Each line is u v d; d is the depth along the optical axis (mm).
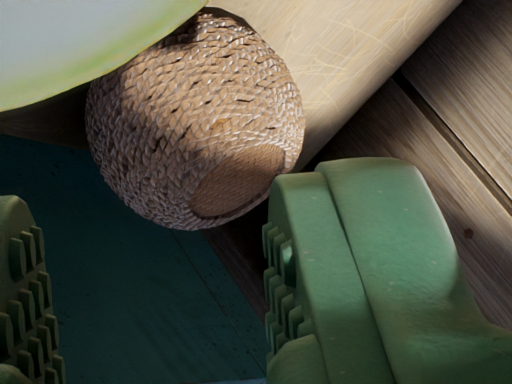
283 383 53
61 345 411
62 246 465
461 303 57
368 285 58
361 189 67
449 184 538
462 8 545
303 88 513
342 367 52
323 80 518
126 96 380
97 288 459
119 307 460
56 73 270
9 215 68
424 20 526
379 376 52
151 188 384
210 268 548
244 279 607
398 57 541
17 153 498
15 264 66
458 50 544
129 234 515
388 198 66
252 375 495
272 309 75
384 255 61
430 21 530
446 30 550
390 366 52
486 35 536
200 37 386
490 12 536
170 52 379
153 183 381
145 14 271
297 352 54
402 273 59
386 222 63
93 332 432
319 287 59
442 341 52
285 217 67
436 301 57
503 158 523
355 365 52
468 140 536
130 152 380
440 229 64
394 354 52
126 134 379
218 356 487
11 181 476
